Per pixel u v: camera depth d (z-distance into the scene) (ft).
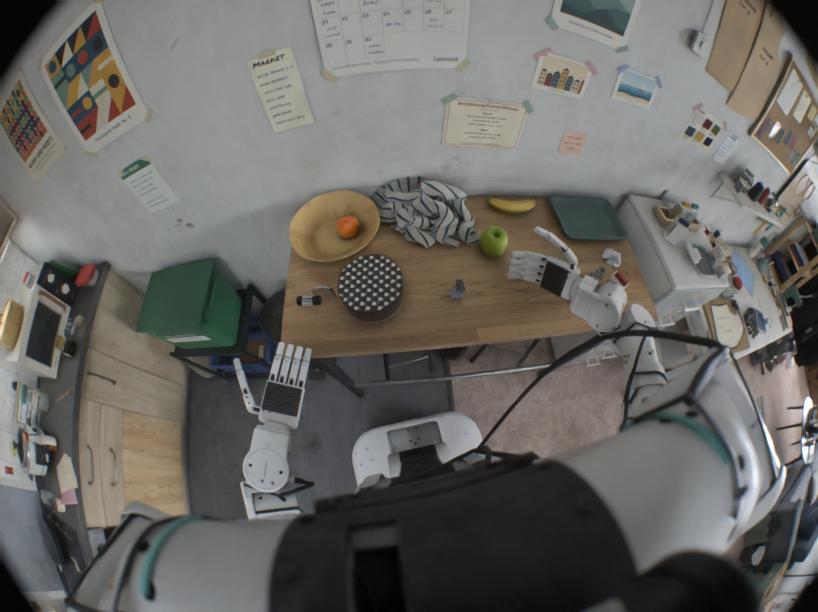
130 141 1.420
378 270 2.190
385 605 0.517
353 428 4.742
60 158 1.041
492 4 1.079
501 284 2.426
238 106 1.582
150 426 3.416
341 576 0.213
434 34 1.316
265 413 1.639
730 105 1.136
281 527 0.315
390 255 2.537
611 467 0.290
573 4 0.950
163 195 2.114
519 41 1.327
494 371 4.222
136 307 3.445
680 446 0.263
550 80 1.599
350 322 2.299
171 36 0.820
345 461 4.522
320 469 4.455
